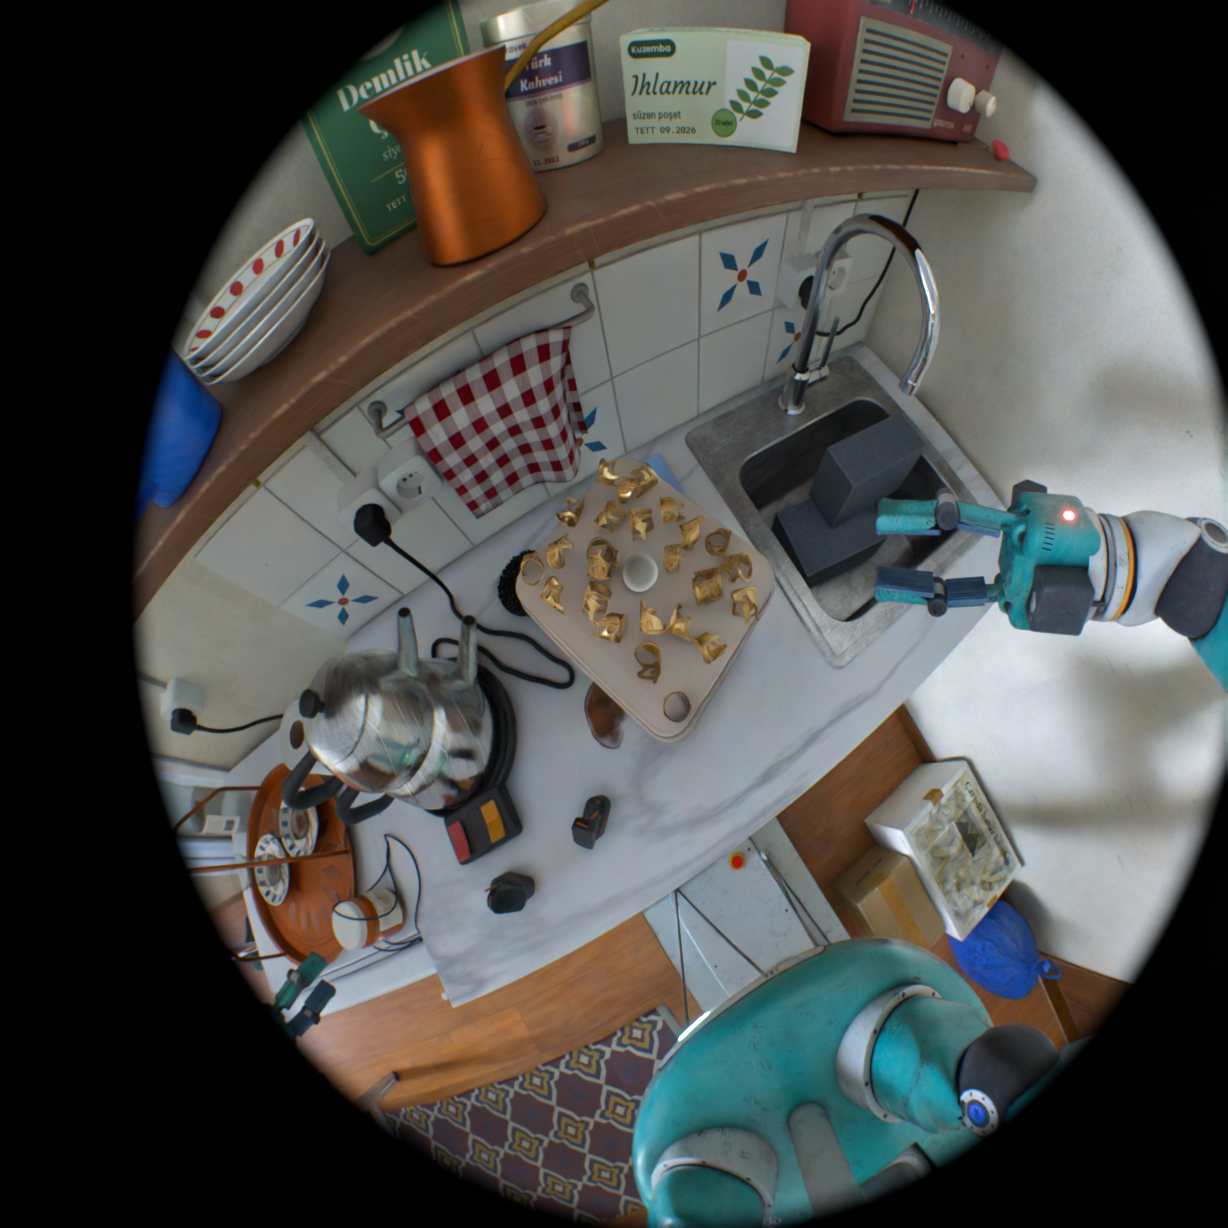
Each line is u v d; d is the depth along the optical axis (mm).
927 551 740
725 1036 351
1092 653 569
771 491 816
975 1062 202
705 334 567
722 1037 351
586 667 310
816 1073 317
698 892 1005
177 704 320
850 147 249
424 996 997
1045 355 465
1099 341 372
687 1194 214
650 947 1119
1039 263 400
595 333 464
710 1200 205
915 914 934
